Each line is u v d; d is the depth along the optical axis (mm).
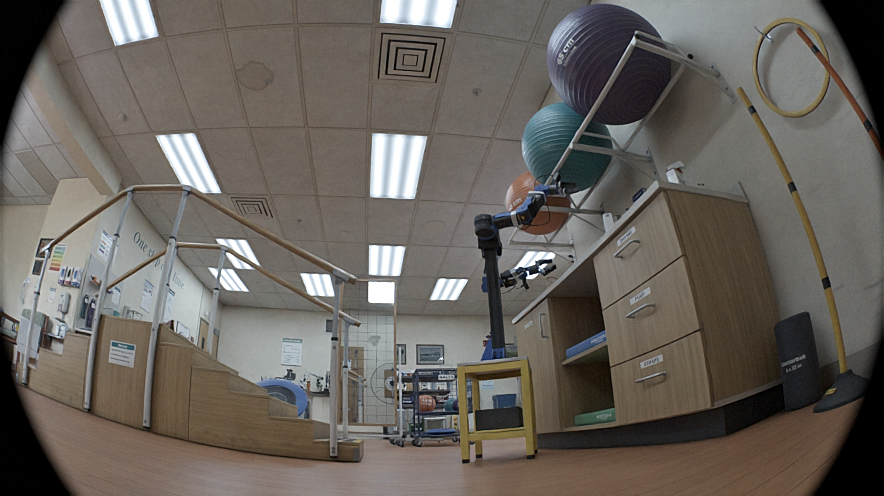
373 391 3963
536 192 2056
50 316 2914
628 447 1305
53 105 2288
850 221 758
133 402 1510
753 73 1124
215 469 832
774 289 1119
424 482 993
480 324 9319
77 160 3080
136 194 4310
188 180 4201
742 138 1287
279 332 8430
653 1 1755
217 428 1577
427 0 2514
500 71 3167
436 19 2675
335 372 1798
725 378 916
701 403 914
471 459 1788
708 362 934
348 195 4769
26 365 1326
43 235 3290
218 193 4502
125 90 2768
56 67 2149
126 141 3396
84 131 2927
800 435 456
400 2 2517
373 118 3632
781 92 1026
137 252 4635
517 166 4383
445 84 3295
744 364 946
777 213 1117
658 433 1175
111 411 1444
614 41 1467
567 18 1640
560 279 1930
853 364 681
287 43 2745
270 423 1651
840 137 771
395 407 3914
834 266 829
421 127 3782
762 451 483
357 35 2766
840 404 496
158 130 3363
